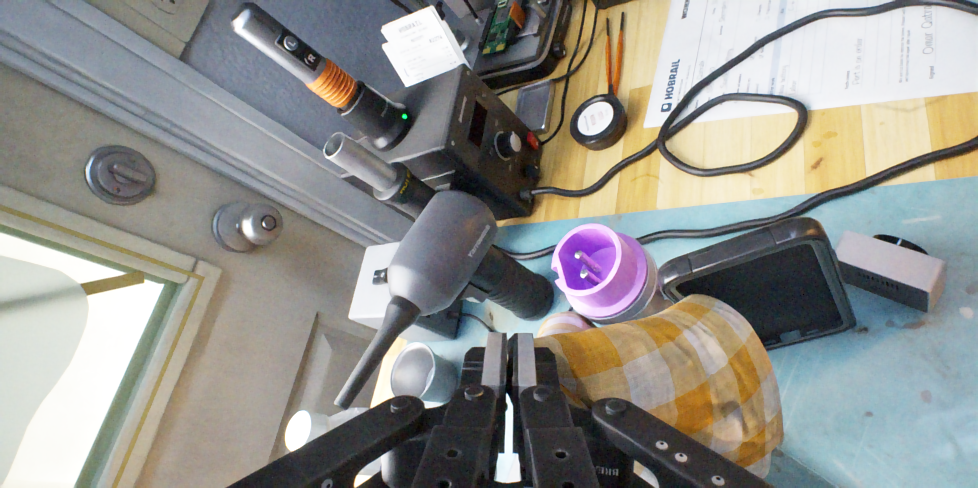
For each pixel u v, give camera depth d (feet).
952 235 1.178
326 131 2.576
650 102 1.821
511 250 1.886
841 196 1.342
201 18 2.142
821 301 1.131
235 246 2.225
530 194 1.829
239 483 0.360
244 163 2.237
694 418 0.760
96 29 1.805
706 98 1.700
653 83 1.848
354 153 1.391
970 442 1.026
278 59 1.435
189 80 2.030
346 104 1.586
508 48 2.172
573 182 1.867
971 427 1.033
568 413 0.442
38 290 1.742
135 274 1.993
